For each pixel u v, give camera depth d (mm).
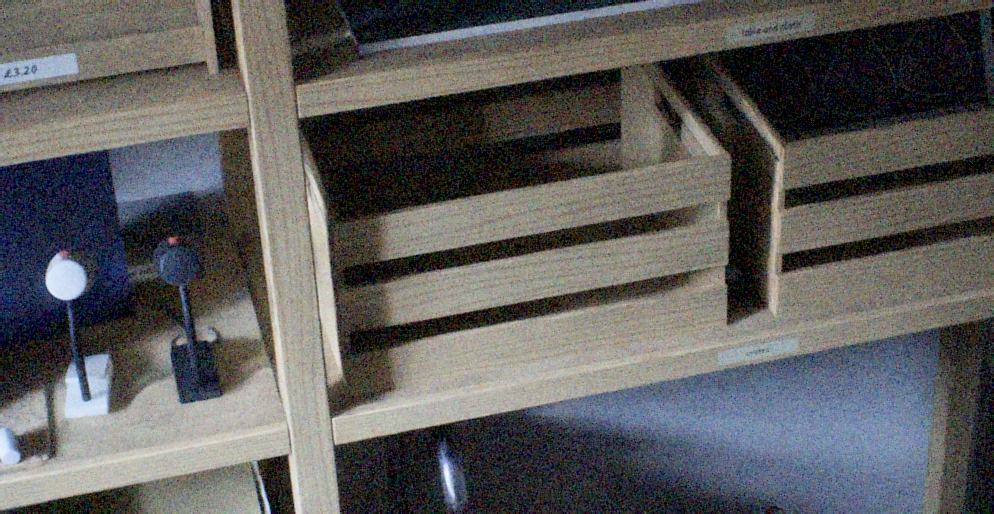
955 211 2041
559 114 2243
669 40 1805
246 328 2077
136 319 2101
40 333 2068
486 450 2616
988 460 2852
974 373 2676
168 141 2250
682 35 1806
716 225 1970
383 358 1948
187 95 1724
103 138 1708
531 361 1999
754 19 1817
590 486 2699
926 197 2021
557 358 2006
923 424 2802
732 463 2745
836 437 2771
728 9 1826
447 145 2225
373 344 2031
